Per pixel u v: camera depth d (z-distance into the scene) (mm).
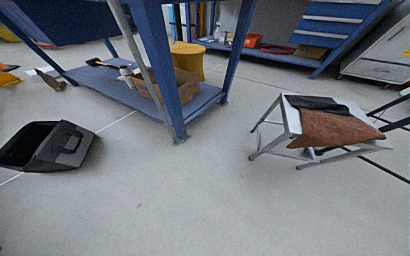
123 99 950
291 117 488
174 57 1168
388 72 1267
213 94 1015
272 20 1815
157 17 288
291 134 454
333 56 1311
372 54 1251
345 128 416
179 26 2322
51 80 1286
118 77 1171
